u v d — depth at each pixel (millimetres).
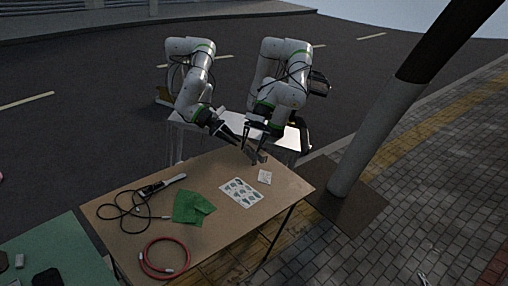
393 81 1685
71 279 1061
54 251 1134
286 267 2027
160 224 1244
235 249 2107
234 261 2042
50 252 1130
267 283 1939
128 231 1213
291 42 1225
